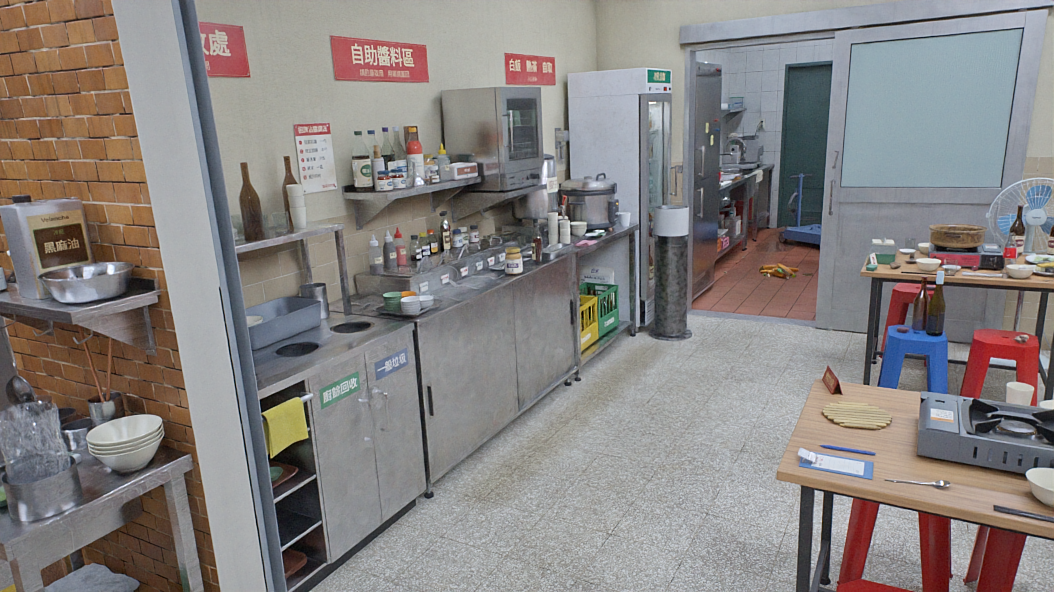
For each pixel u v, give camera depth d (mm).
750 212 8742
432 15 3755
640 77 4825
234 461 2037
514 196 3861
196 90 1890
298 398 2305
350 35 3247
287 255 3030
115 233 1861
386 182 3205
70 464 1756
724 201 7030
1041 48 4236
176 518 1941
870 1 4626
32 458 1957
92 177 1847
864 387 2314
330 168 3197
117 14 1651
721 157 9269
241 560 2092
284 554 2631
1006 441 1749
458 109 3794
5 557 1573
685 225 4968
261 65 2837
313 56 3066
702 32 5105
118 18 1653
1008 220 4237
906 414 2108
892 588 1790
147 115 1729
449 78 3931
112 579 2226
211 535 1995
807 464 1839
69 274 1805
